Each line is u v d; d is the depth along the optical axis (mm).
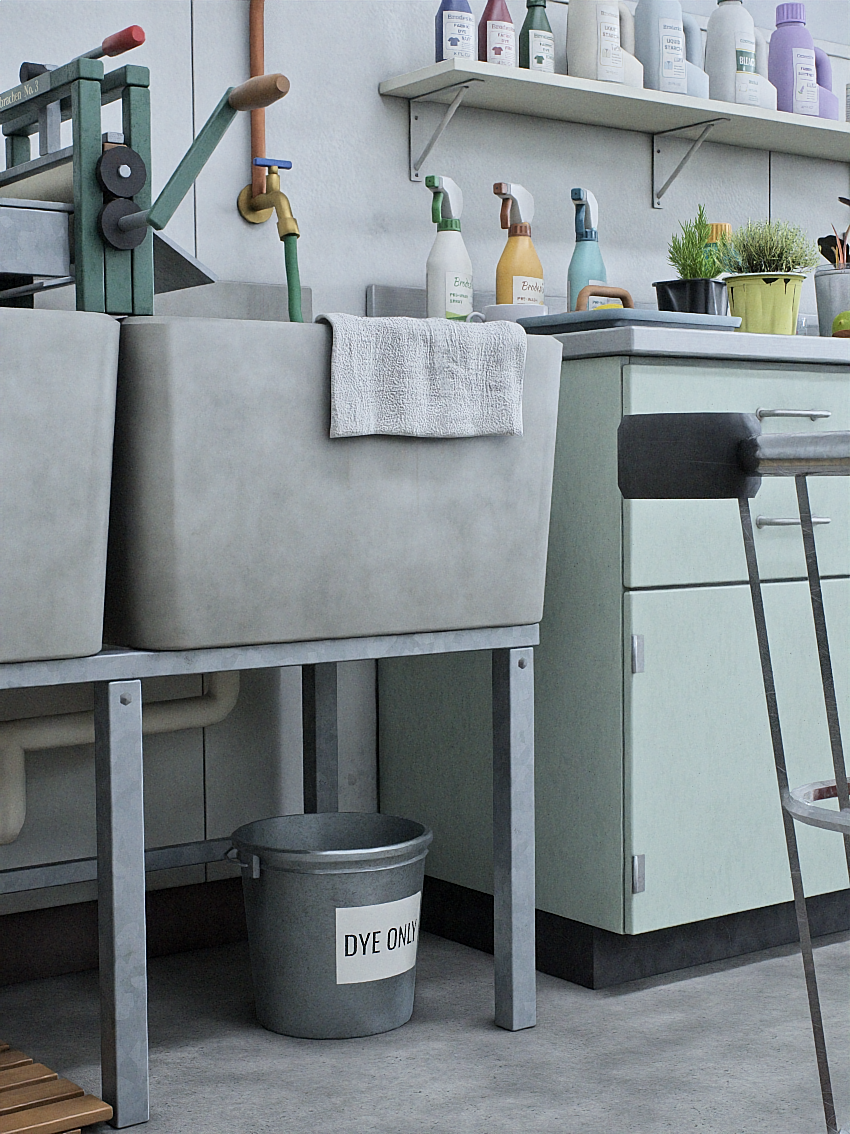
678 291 2798
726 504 2407
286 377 1949
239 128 2625
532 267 2745
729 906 2440
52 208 1842
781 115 3017
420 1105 1969
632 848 2330
